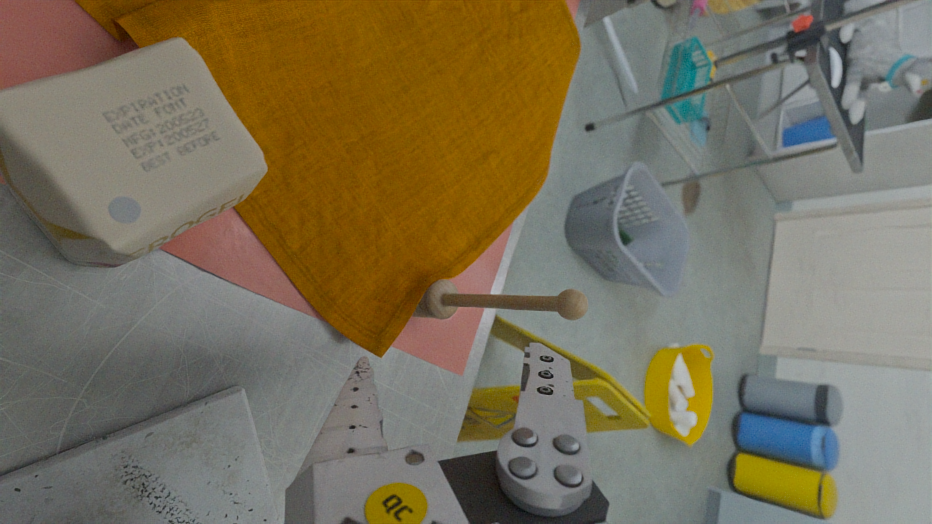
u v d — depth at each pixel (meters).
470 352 0.288
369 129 0.248
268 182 0.213
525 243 1.642
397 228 0.256
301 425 0.220
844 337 2.714
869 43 1.394
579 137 1.874
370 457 0.109
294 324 0.220
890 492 2.306
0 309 0.158
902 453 2.336
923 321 2.504
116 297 0.178
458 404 0.280
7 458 0.157
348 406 0.139
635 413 0.928
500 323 1.150
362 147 0.245
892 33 1.395
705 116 1.902
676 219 1.855
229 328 0.202
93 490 0.164
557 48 0.354
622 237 1.940
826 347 2.754
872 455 2.410
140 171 0.098
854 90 1.402
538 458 0.107
